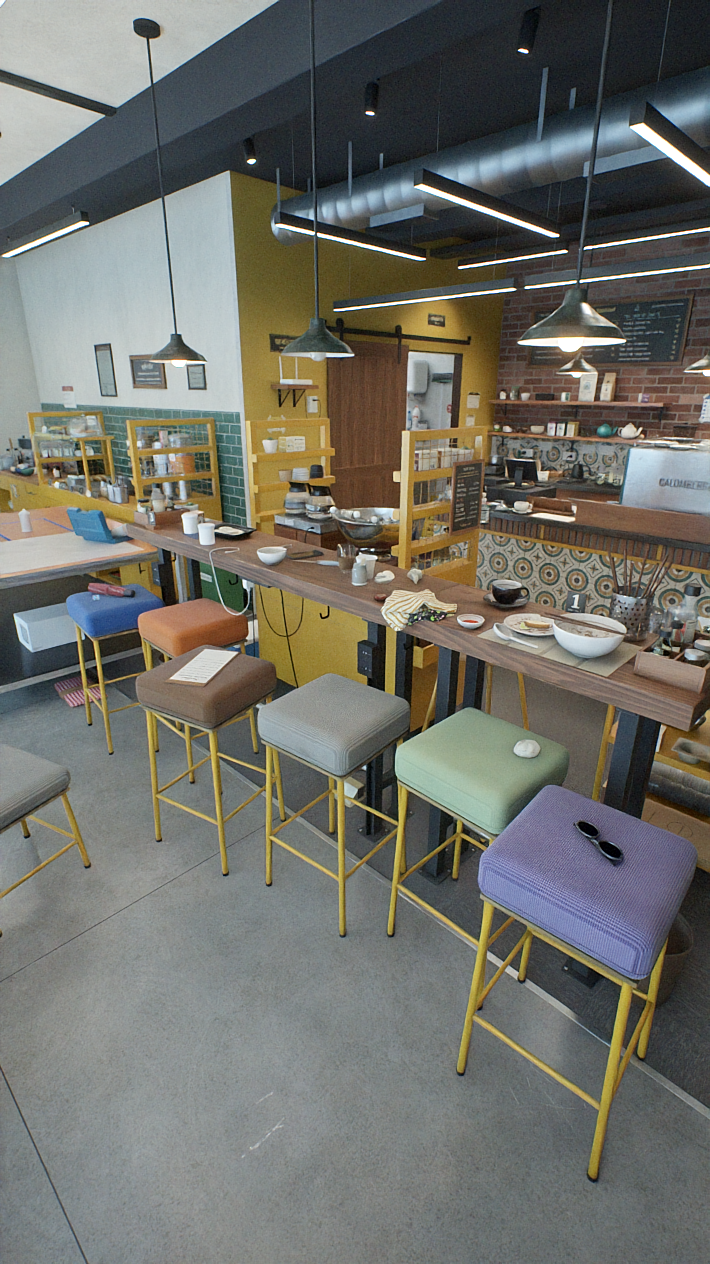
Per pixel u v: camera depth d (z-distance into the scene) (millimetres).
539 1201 1357
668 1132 1486
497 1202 1355
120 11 2225
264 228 4099
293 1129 1486
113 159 3113
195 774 2855
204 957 1935
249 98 2363
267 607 3442
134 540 3841
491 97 2855
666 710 1384
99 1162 1420
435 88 2774
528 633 1688
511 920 1799
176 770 2884
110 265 5115
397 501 5744
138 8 2207
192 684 2077
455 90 2791
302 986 1843
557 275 3241
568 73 2635
